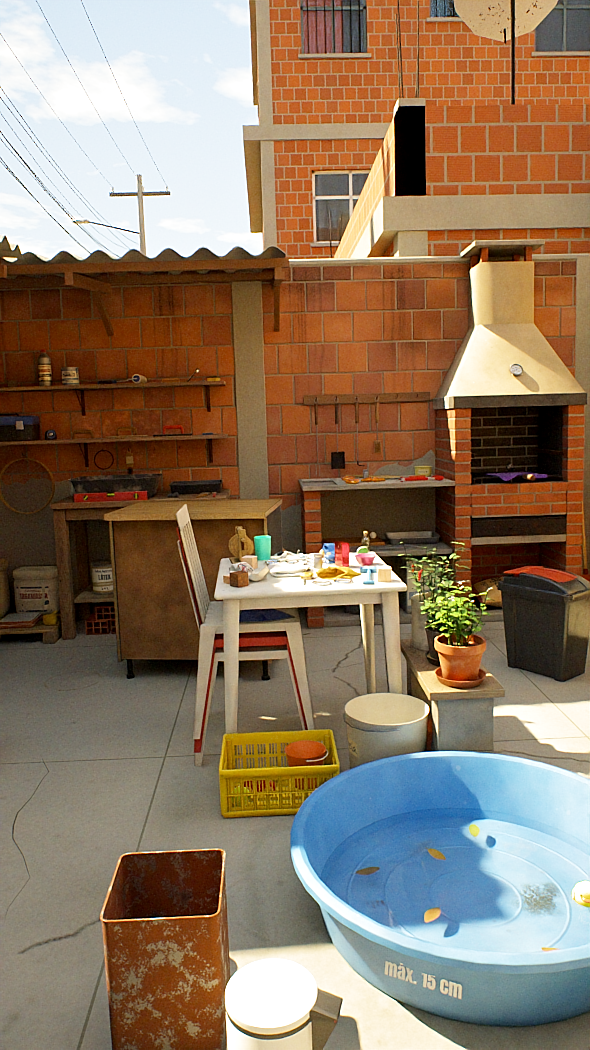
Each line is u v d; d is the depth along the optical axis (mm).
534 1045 1556
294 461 5095
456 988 1577
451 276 4975
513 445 5038
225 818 2499
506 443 5032
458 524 4632
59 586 4589
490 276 4688
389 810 2374
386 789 2378
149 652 3846
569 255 4984
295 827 2024
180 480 5084
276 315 4796
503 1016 1593
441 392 4937
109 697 3640
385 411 5077
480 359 4628
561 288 5018
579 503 4646
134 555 3785
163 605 3804
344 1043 1579
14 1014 1681
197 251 3859
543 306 5033
